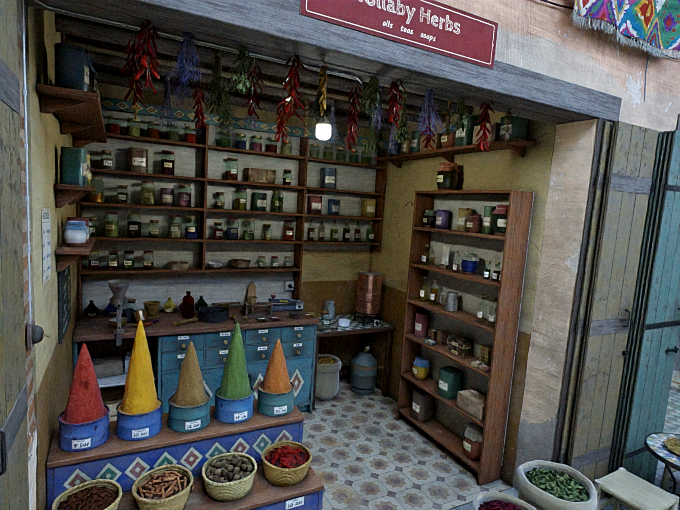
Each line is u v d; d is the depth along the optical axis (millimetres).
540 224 2646
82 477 1784
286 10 1475
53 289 1929
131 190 3302
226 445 2059
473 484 2839
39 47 1569
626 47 2372
